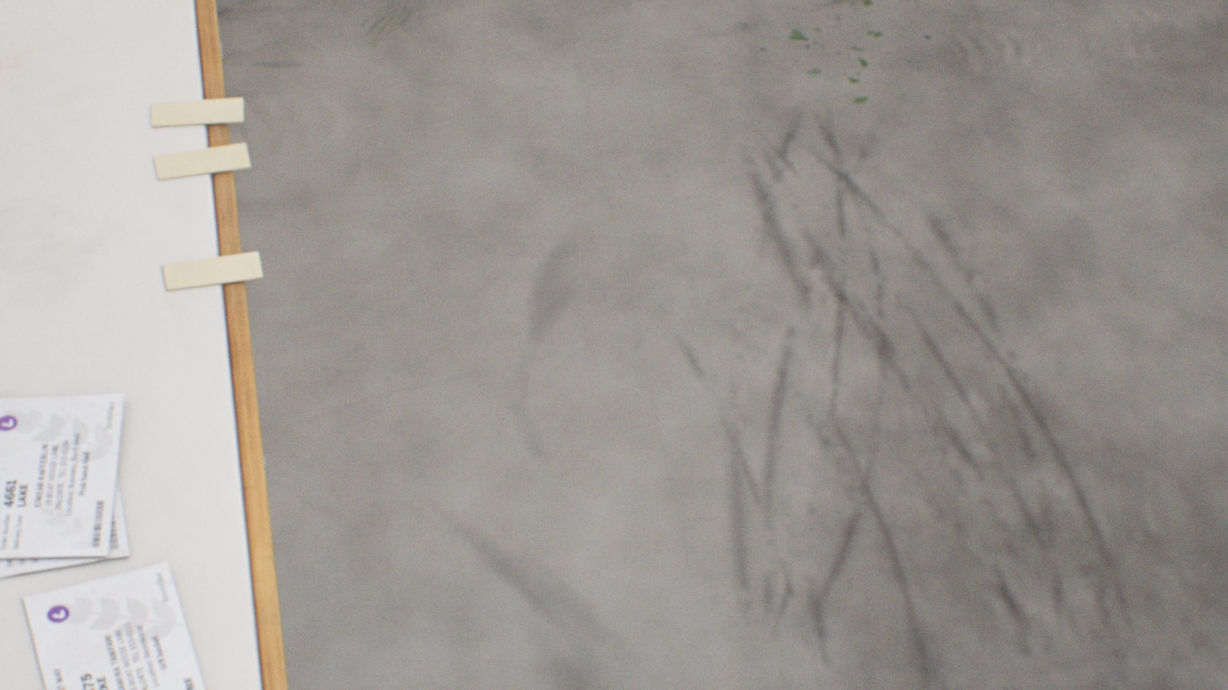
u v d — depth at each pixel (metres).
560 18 3.233
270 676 1.534
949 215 3.044
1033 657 2.680
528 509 2.784
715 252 3.005
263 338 2.921
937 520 2.782
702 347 2.921
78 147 1.785
